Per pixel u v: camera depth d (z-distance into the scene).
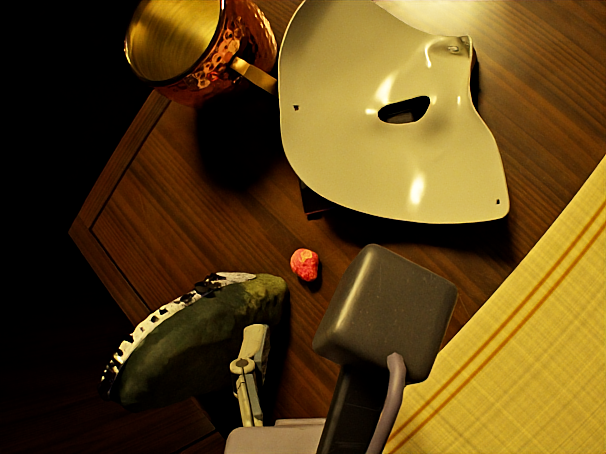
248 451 0.154
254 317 0.324
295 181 0.374
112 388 0.265
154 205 0.431
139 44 0.334
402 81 0.326
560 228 0.293
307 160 0.316
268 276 0.375
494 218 0.277
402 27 0.322
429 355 0.096
